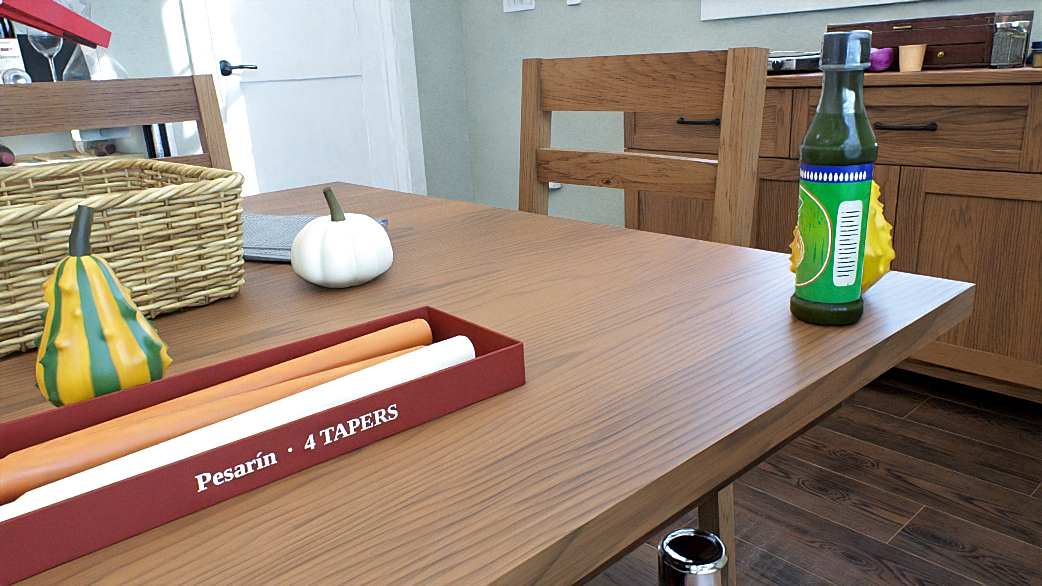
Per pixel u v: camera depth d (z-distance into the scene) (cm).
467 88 388.2
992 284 186.8
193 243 64.4
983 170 182.7
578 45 327.5
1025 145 174.6
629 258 75.4
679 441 40.0
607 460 38.5
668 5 290.3
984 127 180.3
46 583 31.8
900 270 201.1
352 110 361.9
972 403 207.3
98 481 34.5
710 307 60.1
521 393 46.7
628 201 263.5
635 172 107.6
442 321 53.9
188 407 43.5
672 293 64.0
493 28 363.9
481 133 388.4
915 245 196.9
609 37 314.3
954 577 142.3
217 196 65.1
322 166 356.8
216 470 36.3
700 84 97.1
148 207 60.9
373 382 44.8
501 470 38.1
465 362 44.5
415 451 40.4
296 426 38.4
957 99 182.3
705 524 107.2
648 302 62.1
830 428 197.7
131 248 61.2
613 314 59.7
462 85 387.5
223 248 66.9
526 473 37.7
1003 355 188.8
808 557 149.3
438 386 43.6
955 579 141.8
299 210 109.9
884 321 55.3
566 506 34.8
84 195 81.4
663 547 59.4
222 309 66.3
